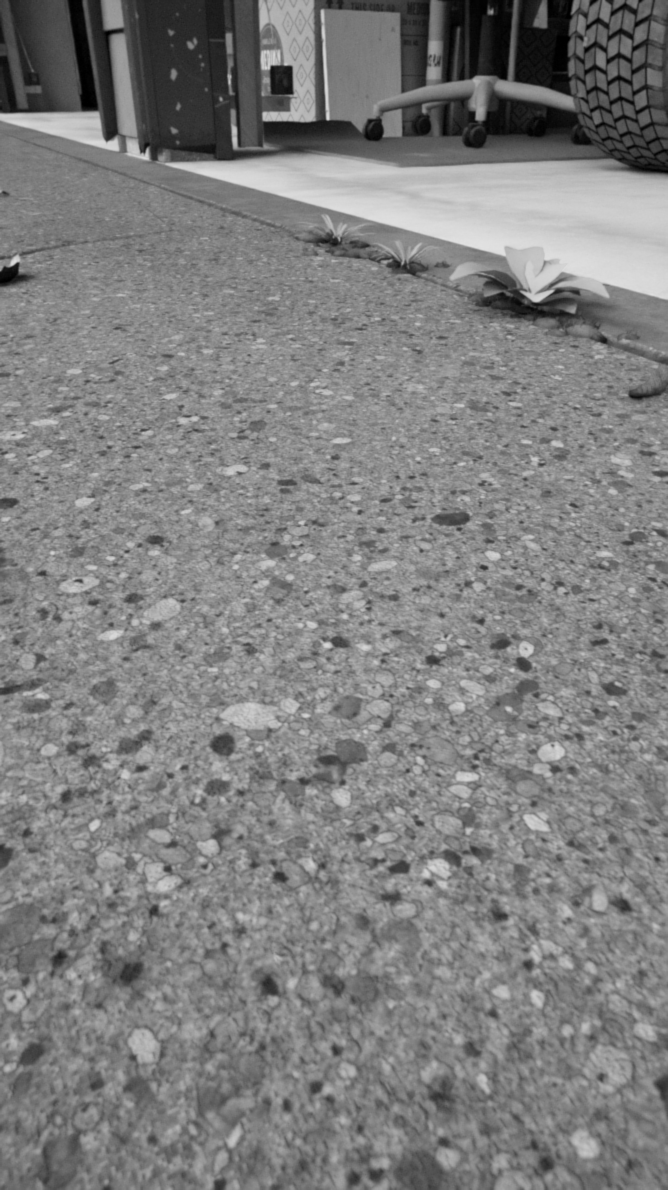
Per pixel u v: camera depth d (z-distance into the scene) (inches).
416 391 17.62
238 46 66.15
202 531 12.07
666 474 13.96
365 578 10.96
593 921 6.50
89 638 9.74
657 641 9.77
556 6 234.13
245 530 12.11
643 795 7.65
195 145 66.03
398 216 40.61
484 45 84.16
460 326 22.35
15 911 6.54
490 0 82.25
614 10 52.66
